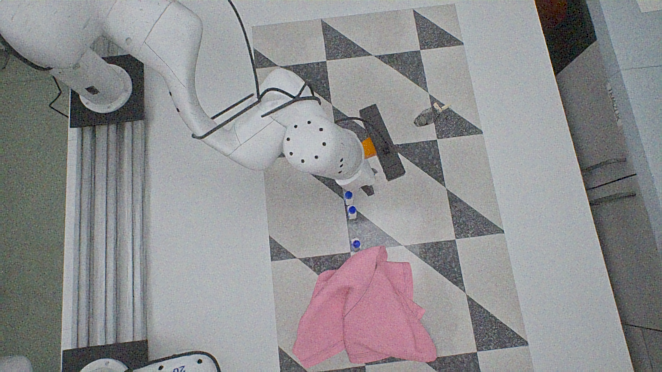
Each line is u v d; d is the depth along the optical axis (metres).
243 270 0.901
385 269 0.889
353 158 0.555
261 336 0.869
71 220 0.935
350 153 0.537
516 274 0.891
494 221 0.917
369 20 1.039
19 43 0.394
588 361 0.849
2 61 1.908
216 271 0.901
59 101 1.857
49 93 1.867
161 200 0.940
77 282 0.871
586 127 1.055
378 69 1.007
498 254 0.900
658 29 0.899
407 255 0.903
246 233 0.920
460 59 1.010
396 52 1.017
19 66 1.901
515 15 1.037
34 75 1.889
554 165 0.946
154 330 0.875
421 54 1.015
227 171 0.954
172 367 0.447
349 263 0.826
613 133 0.960
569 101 1.114
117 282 0.888
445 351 0.856
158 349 0.866
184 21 0.445
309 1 1.055
